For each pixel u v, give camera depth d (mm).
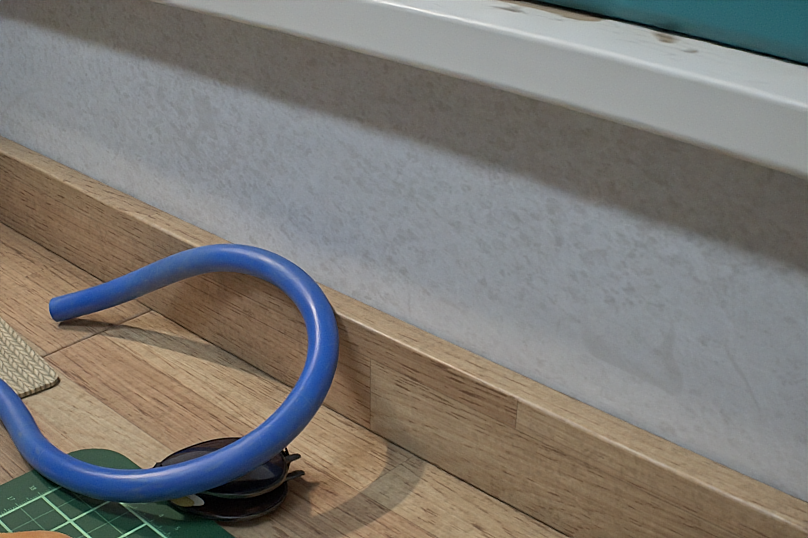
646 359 453
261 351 605
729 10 388
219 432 559
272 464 505
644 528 456
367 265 553
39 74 719
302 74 540
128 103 654
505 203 479
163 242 638
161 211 658
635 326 452
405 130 505
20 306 673
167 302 656
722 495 423
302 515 501
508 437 495
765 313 407
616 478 458
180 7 543
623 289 450
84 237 703
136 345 634
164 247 639
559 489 483
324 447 550
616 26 420
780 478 425
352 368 555
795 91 351
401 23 445
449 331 528
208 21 577
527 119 456
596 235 451
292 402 496
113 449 542
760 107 350
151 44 619
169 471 476
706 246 416
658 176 421
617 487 460
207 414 573
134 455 538
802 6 368
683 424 450
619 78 384
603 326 463
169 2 546
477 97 470
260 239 606
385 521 499
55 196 713
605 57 385
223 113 593
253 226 607
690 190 413
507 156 469
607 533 472
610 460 458
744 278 409
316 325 529
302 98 546
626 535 465
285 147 567
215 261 586
